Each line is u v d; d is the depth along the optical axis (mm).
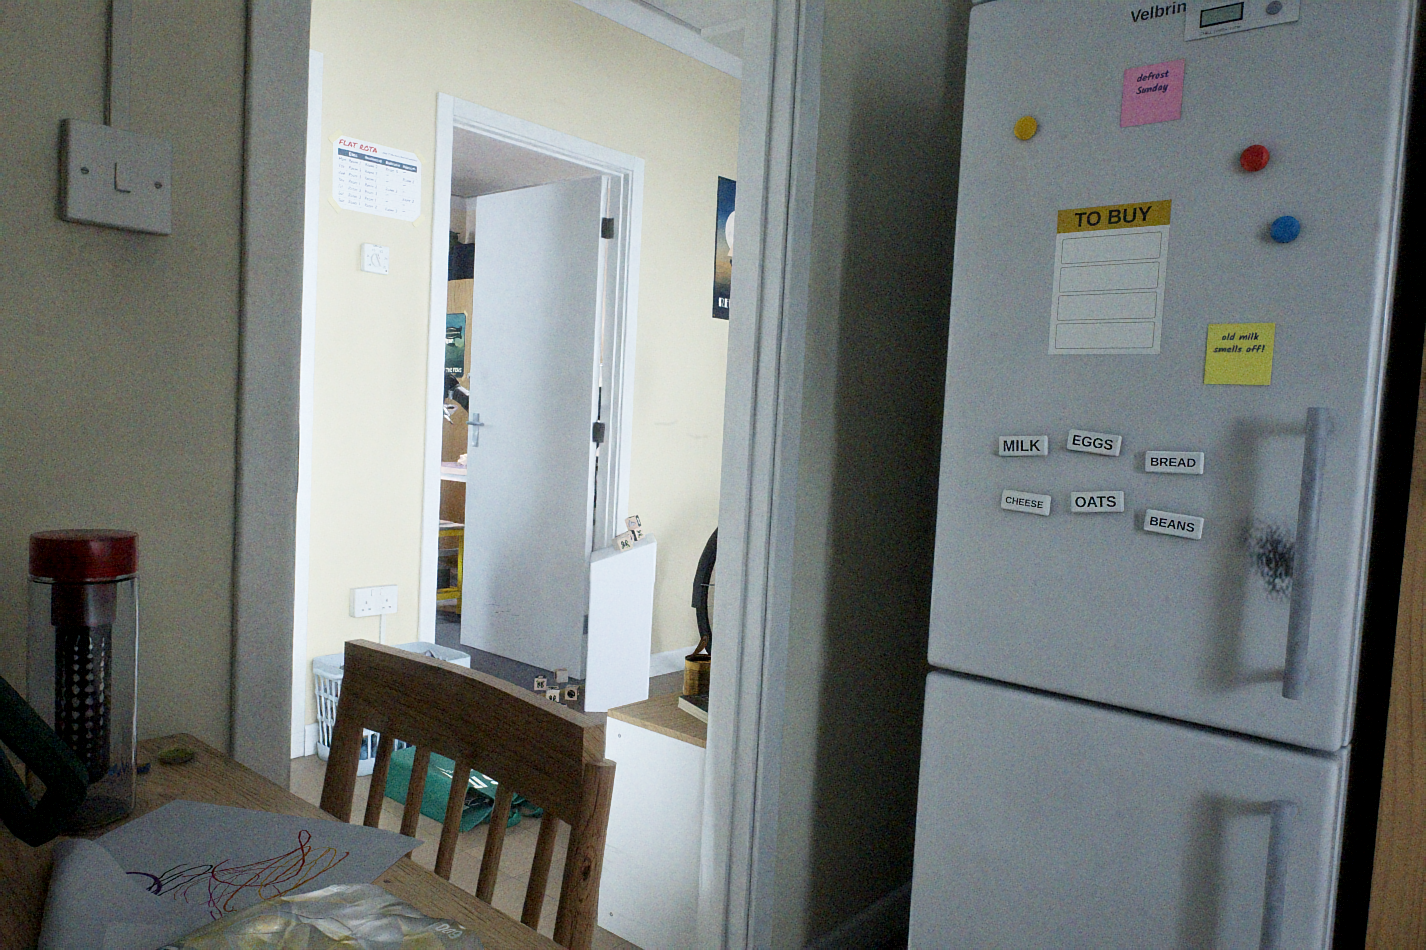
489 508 4369
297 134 1014
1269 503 1237
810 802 1860
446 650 3199
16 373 859
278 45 992
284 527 1037
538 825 2595
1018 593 1448
